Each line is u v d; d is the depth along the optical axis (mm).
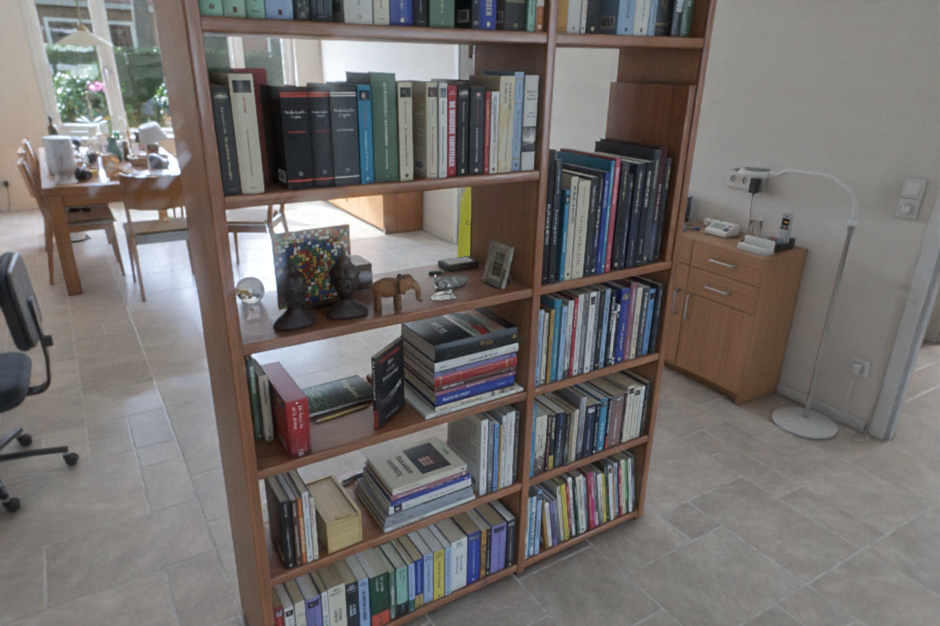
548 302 1909
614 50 3996
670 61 1947
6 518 2435
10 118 6743
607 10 1697
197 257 1543
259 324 1526
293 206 7505
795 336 3311
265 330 1494
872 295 2958
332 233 1611
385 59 6639
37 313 2521
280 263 1556
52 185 4427
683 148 1937
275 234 1527
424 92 1469
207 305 1547
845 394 3148
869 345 3010
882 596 2150
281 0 1246
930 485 2718
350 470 2731
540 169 1680
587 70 4221
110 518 2437
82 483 2632
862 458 2889
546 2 1547
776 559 2292
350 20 1321
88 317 4261
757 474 2758
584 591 2134
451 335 1770
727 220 3526
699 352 3420
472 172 1589
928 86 2637
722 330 3270
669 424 3122
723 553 2313
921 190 2712
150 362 3658
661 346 2185
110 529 2381
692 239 3326
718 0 3346
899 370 2909
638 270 2007
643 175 1897
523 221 1782
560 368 1976
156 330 4080
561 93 4471
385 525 1812
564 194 1773
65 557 2251
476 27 1468
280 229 6501
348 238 1641
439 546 1975
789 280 3175
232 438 1589
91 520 2426
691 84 1898
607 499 2333
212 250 1356
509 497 2123
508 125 1596
